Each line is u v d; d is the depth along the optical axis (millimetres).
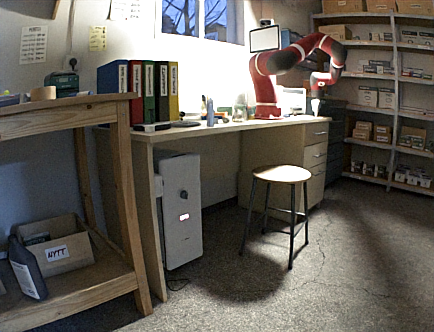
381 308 990
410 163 2638
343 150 2765
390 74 2448
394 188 2618
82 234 942
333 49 1400
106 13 1240
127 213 916
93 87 1310
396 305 981
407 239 1558
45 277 852
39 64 1057
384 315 940
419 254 1352
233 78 2052
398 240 1565
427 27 2042
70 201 1331
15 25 890
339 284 1224
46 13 994
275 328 983
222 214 2133
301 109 1980
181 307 1123
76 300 802
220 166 2045
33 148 1131
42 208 1212
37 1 931
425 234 1579
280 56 1285
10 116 573
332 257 1477
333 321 977
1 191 1025
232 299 1182
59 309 752
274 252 1579
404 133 2453
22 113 599
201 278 1344
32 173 1147
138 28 1409
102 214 1489
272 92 1515
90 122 764
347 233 1746
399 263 1308
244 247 1648
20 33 927
